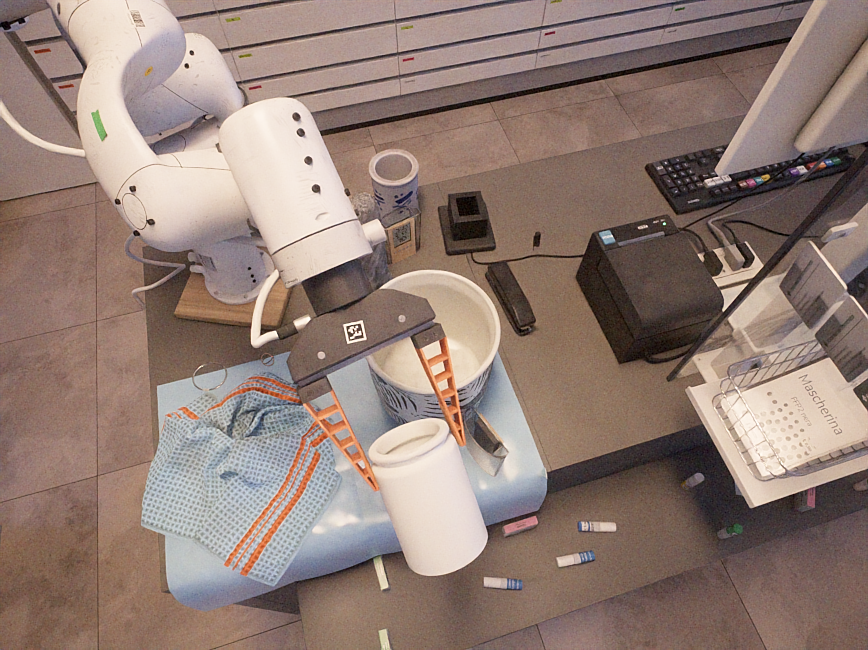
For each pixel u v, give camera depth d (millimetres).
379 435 904
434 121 2607
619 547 1029
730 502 1070
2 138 2108
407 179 1007
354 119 2530
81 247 2235
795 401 757
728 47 2831
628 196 1165
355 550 865
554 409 935
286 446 850
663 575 1006
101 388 1943
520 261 1081
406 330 451
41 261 2200
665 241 929
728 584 1661
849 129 850
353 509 847
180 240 428
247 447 845
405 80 2411
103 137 409
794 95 790
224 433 879
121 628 1589
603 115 2639
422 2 2141
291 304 1029
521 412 930
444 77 2457
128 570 1662
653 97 2704
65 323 2066
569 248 1098
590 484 1084
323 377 447
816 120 827
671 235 935
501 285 997
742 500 1072
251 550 814
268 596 1127
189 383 950
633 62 2730
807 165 1181
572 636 1591
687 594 1647
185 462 866
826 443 728
